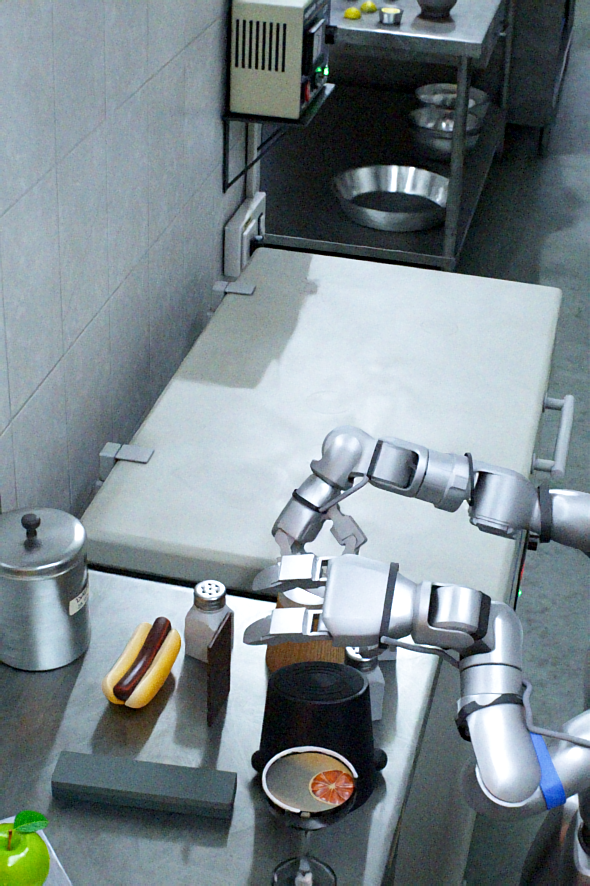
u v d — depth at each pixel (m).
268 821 1.597
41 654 1.777
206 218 2.859
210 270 2.952
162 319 2.673
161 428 2.297
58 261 2.105
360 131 5.404
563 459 2.306
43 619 1.752
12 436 2.036
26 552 1.731
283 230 4.585
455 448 2.281
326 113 5.565
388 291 2.749
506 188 5.579
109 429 2.465
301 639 1.392
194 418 2.327
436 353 2.546
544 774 1.344
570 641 3.259
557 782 1.340
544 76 5.720
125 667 1.753
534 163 5.831
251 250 3.045
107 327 2.372
